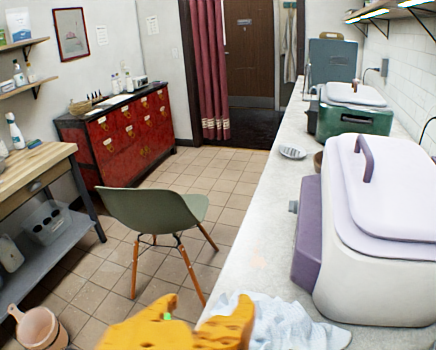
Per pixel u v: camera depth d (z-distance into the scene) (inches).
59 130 72.14
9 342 40.91
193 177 99.55
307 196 18.77
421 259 9.02
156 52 105.06
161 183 97.47
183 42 98.09
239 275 17.69
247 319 5.15
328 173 16.60
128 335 3.76
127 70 100.85
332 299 12.47
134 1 94.33
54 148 54.46
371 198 11.86
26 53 56.83
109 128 75.87
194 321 48.89
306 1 74.60
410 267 9.34
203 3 88.21
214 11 91.97
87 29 75.79
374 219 10.53
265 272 17.70
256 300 14.46
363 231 10.85
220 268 60.97
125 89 97.12
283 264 18.15
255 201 25.15
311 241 14.83
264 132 134.68
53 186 74.88
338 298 12.10
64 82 72.49
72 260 64.76
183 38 97.14
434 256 8.86
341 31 75.78
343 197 13.45
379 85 57.43
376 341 11.80
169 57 104.40
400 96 42.05
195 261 63.47
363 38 73.94
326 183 16.40
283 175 28.93
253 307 5.81
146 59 108.48
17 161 50.46
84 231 62.54
